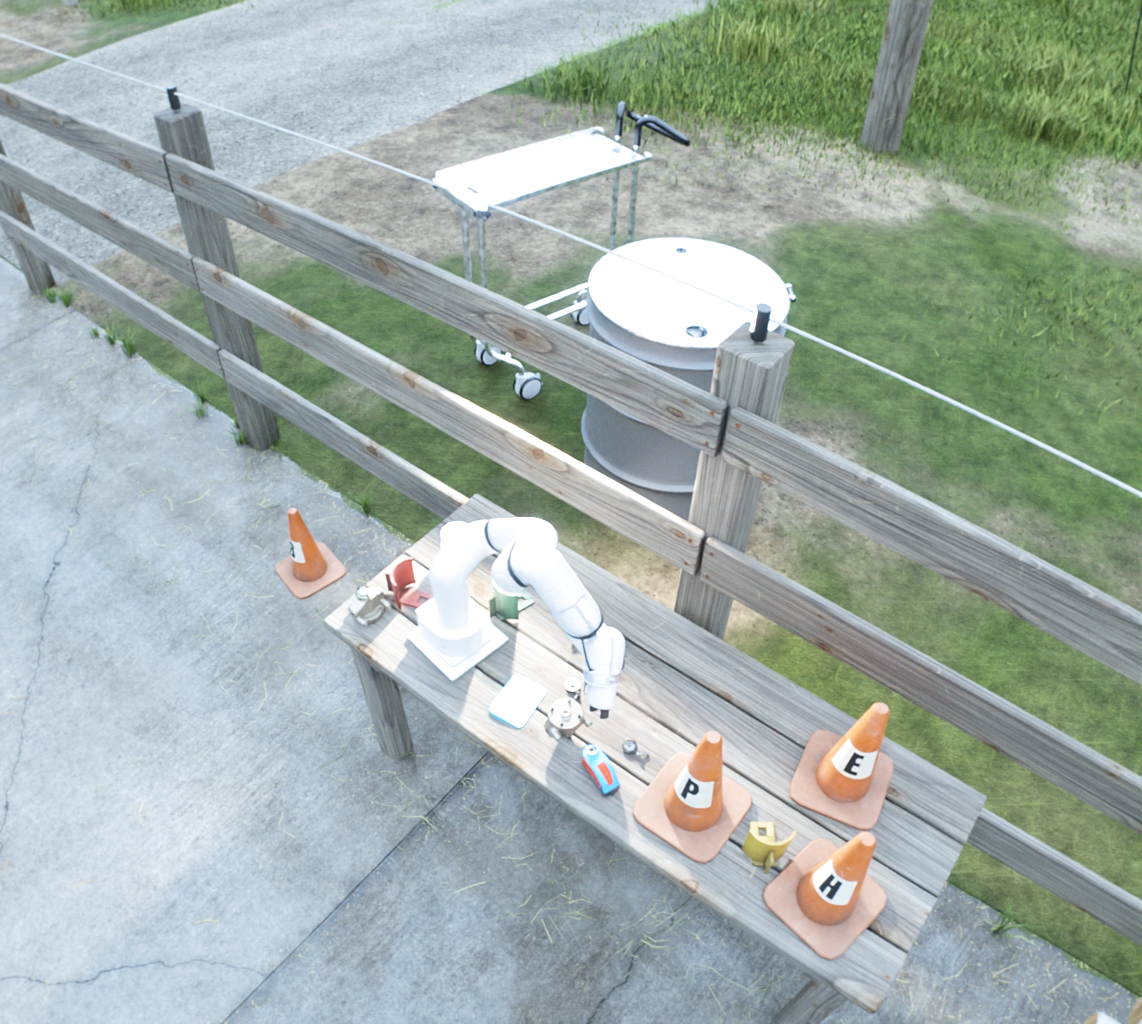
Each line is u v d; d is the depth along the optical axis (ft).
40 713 8.419
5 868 7.271
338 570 9.849
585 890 7.513
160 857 7.488
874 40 24.423
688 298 8.902
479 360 12.470
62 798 7.801
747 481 6.113
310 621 9.400
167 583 9.671
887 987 5.088
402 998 6.795
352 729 8.528
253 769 8.167
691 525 6.632
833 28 24.629
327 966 6.938
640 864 7.693
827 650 6.389
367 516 10.480
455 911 7.336
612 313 8.663
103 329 13.235
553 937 7.213
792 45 22.575
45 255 12.169
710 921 7.339
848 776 5.756
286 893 7.354
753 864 5.643
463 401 7.528
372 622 6.897
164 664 8.927
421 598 7.107
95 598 9.475
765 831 5.827
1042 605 4.919
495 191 9.963
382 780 8.168
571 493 7.245
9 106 9.978
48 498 10.521
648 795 5.957
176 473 10.890
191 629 9.254
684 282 5.580
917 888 5.539
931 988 6.908
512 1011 6.767
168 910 7.157
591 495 7.091
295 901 7.310
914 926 5.359
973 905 7.414
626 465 9.625
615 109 18.569
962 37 24.948
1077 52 25.398
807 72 20.800
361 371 8.203
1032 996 6.826
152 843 7.574
